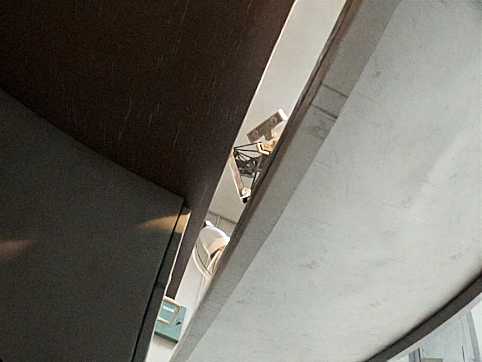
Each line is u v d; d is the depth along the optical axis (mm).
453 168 342
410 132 324
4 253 314
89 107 517
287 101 2800
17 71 491
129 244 468
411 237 399
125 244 464
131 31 447
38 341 261
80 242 419
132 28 445
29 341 251
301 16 2451
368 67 295
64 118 534
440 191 359
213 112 503
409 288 459
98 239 442
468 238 399
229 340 591
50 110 529
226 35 444
